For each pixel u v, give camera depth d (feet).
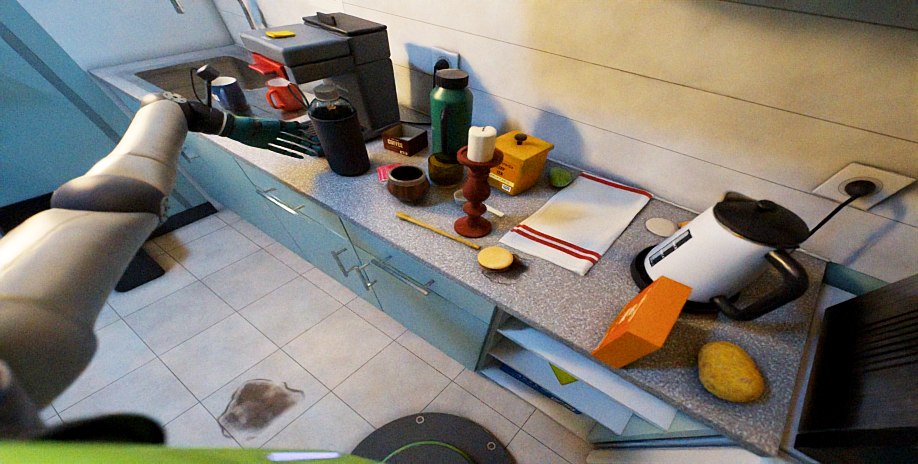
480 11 2.467
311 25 2.539
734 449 1.848
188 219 5.923
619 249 2.315
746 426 1.556
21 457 0.321
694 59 1.956
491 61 2.707
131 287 4.962
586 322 1.900
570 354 2.585
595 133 2.642
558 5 2.153
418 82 3.325
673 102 2.177
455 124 2.577
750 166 2.190
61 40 3.683
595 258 2.217
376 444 3.635
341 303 5.001
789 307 2.041
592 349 1.787
